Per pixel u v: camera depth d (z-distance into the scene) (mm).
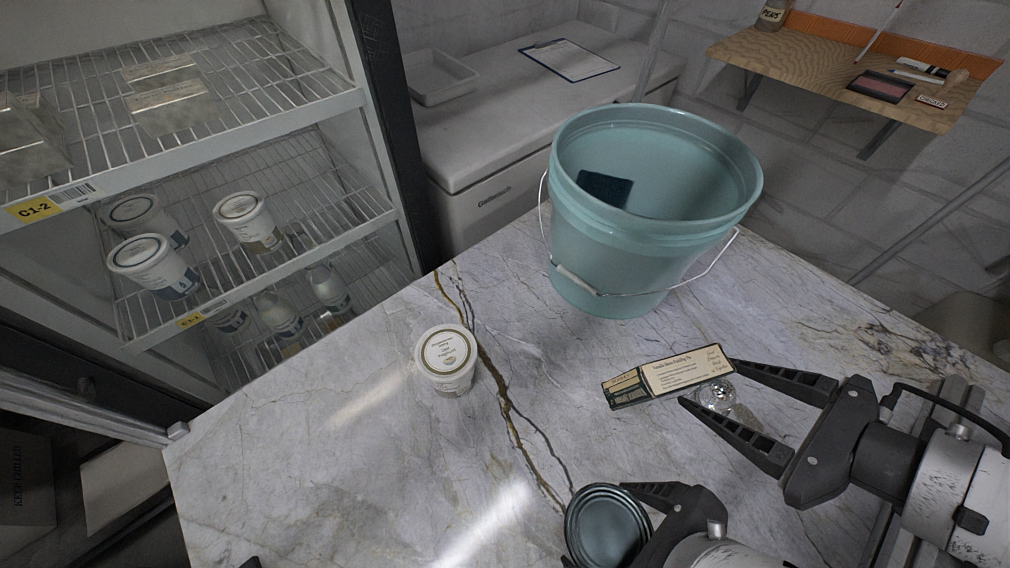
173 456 529
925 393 285
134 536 1104
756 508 491
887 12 966
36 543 935
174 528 1117
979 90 918
